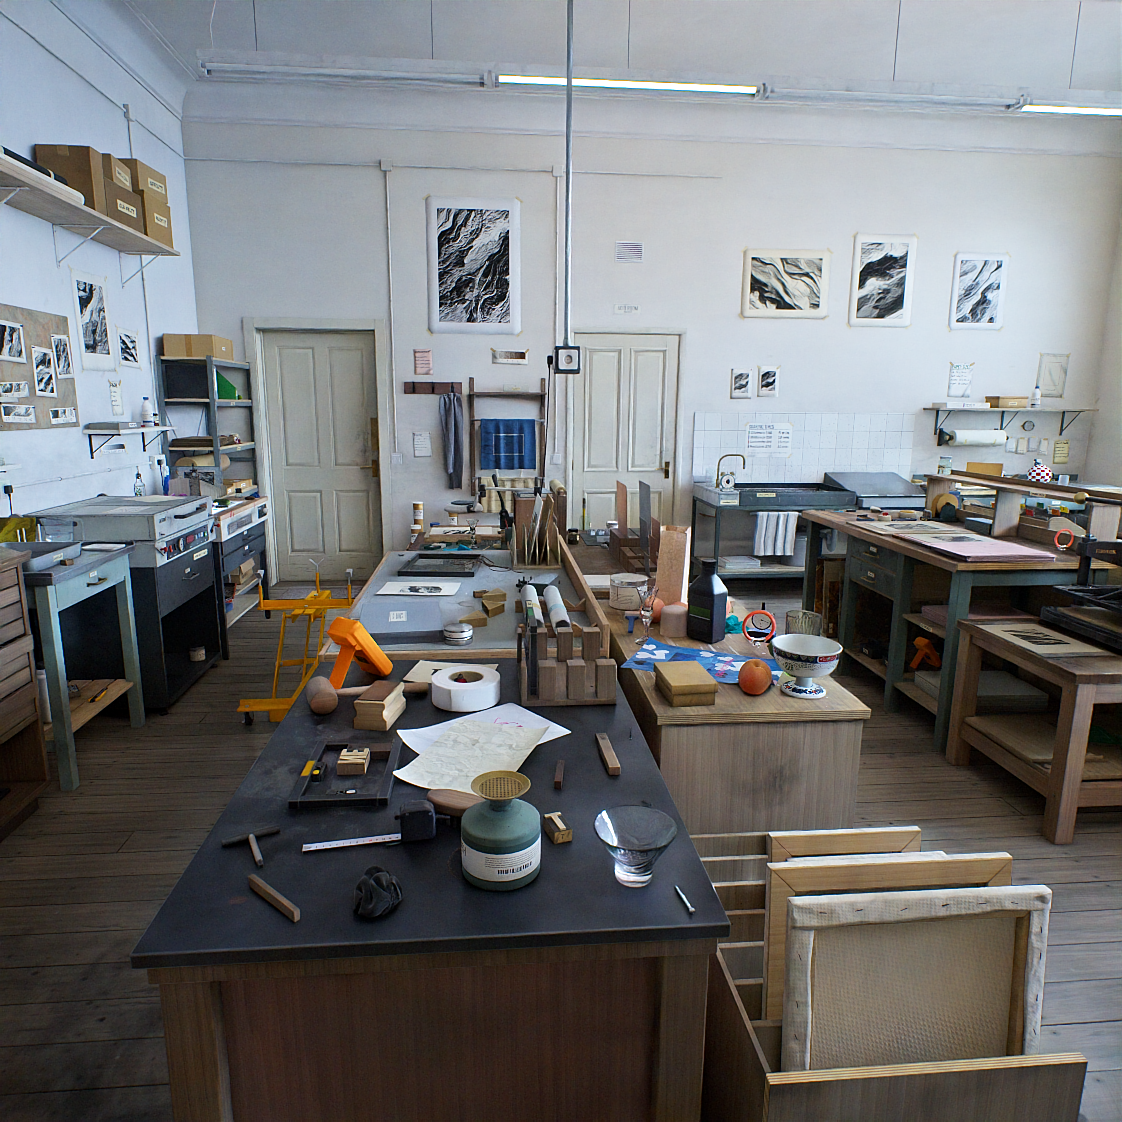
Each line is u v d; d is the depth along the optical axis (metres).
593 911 1.032
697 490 6.597
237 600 5.465
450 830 1.225
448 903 1.046
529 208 6.218
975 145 6.397
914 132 6.320
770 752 1.737
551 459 6.628
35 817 2.940
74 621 3.750
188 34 4.984
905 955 1.159
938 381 6.799
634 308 6.443
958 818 2.985
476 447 6.561
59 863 2.651
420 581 2.928
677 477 6.752
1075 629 3.072
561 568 3.165
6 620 2.756
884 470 6.907
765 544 6.068
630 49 5.146
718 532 6.070
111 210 4.176
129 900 2.458
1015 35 4.911
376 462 6.663
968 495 6.265
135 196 4.433
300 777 1.360
